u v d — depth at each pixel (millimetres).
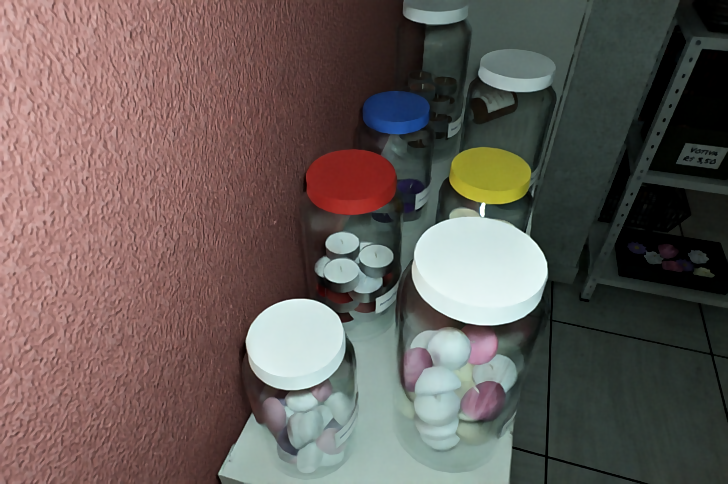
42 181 243
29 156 234
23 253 240
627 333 1693
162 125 321
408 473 452
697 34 1181
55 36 235
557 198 1650
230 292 458
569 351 1643
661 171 1436
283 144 509
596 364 1606
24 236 239
